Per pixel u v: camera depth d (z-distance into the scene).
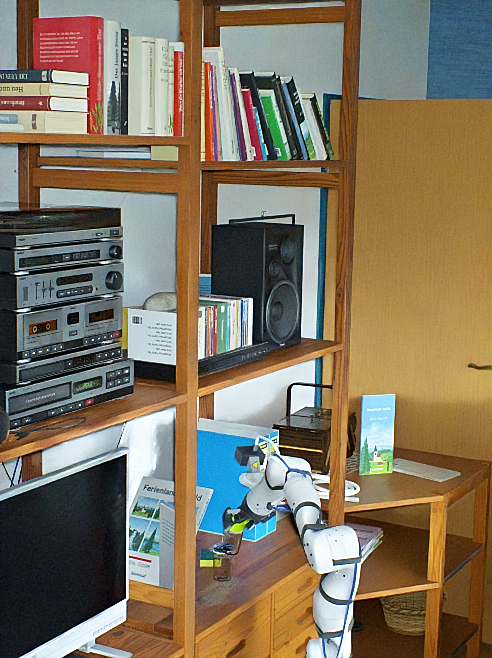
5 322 2.322
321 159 3.246
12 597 2.465
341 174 3.391
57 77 2.248
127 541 2.820
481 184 4.174
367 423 3.931
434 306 4.345
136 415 2.553
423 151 4.300
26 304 2.327
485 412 4.266
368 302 4.518
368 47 4.834
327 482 3.846
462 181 4.218
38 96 2.246
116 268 2.577
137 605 3.040
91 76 2.339
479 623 4.213
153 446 3.720
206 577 3.245
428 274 4.345
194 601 2.846
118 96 2.402
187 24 2.601
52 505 2.553
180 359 2.724
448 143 4.234
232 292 3.280
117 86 2.395
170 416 3.790
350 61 3.333
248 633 3.109
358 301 4.546
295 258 3.353
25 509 2.474
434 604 3.808
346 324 3.460
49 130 2.248
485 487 4.136
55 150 3.164
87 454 3.421
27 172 2.878
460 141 4.205
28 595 2.511
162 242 3.654
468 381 4.294
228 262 3.275
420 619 4.065
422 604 4.280
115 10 3.335
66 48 2.358
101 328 2.550
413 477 3.937
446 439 4.377
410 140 4.328
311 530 2.573
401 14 5.096
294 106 3.079
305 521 2.607
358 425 4.611
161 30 3.540
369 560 3.975
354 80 3.348
